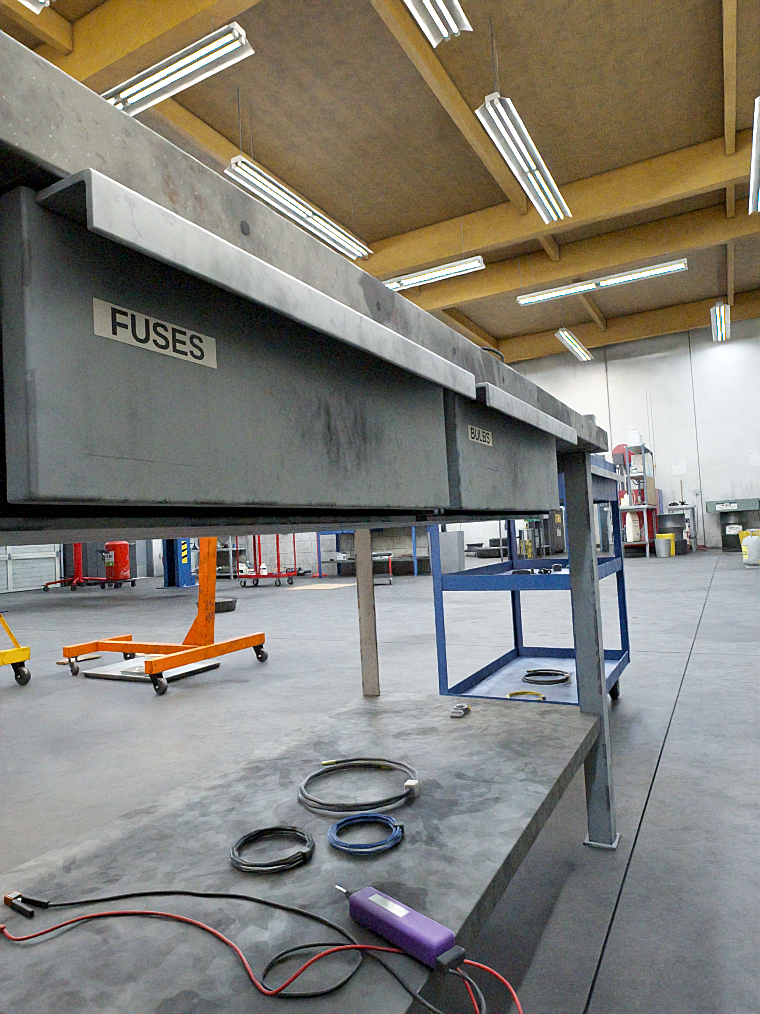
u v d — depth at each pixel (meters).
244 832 0.884
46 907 0.722
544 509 0.927
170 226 0.274
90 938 0.663
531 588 1.831
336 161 7.504
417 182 8.053
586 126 7.106
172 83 5.011
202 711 2.576
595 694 1.343
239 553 12.198
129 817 0.955
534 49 5.911
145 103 5.197
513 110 5.532
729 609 4.531
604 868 1.245
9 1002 0.575
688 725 2.068
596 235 9.828
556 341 14.421
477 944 1.039
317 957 0.575
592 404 14.600
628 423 14.229
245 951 0.628
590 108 6.800
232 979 0.589
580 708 1.357
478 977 0.963
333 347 0.449
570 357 14.845
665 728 2.052
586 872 1.235
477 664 3.173
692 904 1.114
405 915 0.626
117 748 2.162
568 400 14.856
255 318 0.375
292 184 7.939
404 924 0.611
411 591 7.252
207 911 0.700
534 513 1.033
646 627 3.976
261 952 0.625
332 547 11.204
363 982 0.575
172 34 4.842
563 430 0.915
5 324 0.257
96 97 0.272
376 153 7.390
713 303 12.934
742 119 7.137
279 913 0.688
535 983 0.944
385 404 0.512
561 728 1.256
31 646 4.635
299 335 0.413
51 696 2.995
